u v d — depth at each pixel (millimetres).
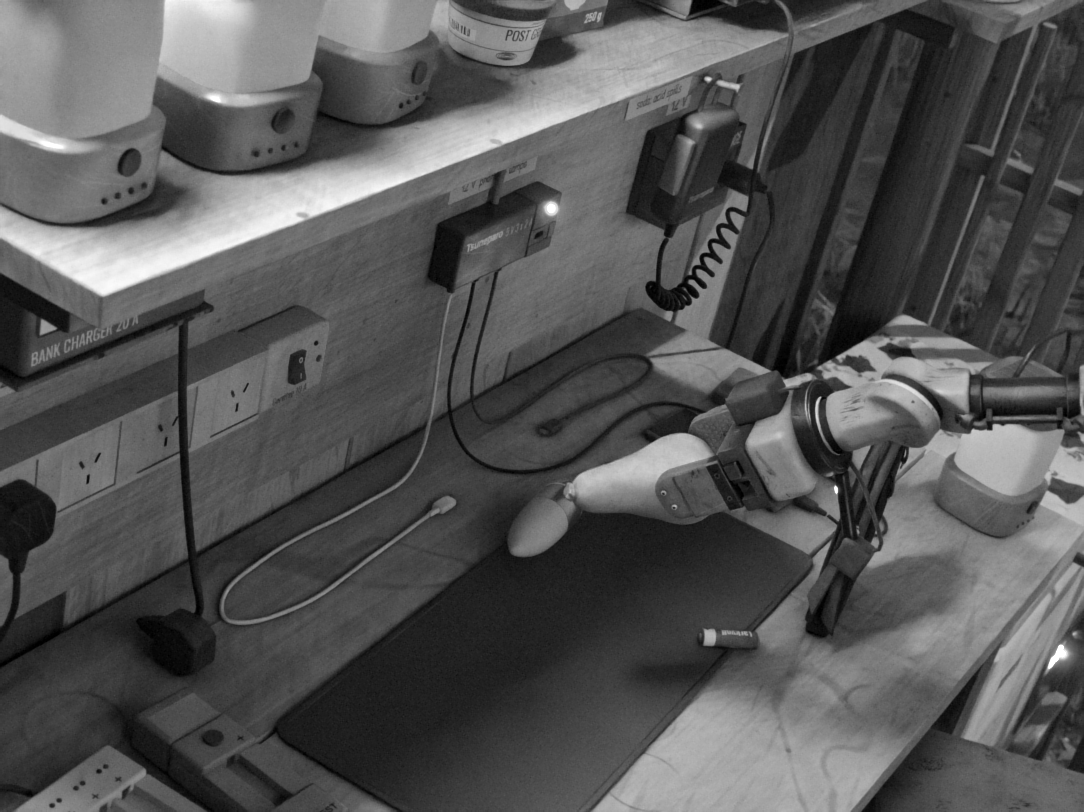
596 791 1351
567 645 1495
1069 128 2489
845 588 1551
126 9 907
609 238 1870
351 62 1113
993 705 2138
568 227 1777
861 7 1598
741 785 1397
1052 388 1203
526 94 1245
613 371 1918
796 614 1607
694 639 1538
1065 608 2315
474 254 1573
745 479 1268
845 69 2303
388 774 1320
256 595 1471
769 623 1587
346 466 1672
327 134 1117
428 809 1298
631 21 1428
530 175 1660
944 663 1590
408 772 1326
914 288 2741
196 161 1033
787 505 1761
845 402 1250
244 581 1483
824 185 2441
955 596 1685
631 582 1590
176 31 1015
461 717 1391
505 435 1763
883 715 1509
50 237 930
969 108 2479
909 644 1603
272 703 1365
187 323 1229
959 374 1220
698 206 1426
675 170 1381
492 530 1620
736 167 1884
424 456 1701
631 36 1397
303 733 1339
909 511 1799
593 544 1628
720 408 1353
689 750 1419
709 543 1669
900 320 2553
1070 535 1825
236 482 1472
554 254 1778
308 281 1425
